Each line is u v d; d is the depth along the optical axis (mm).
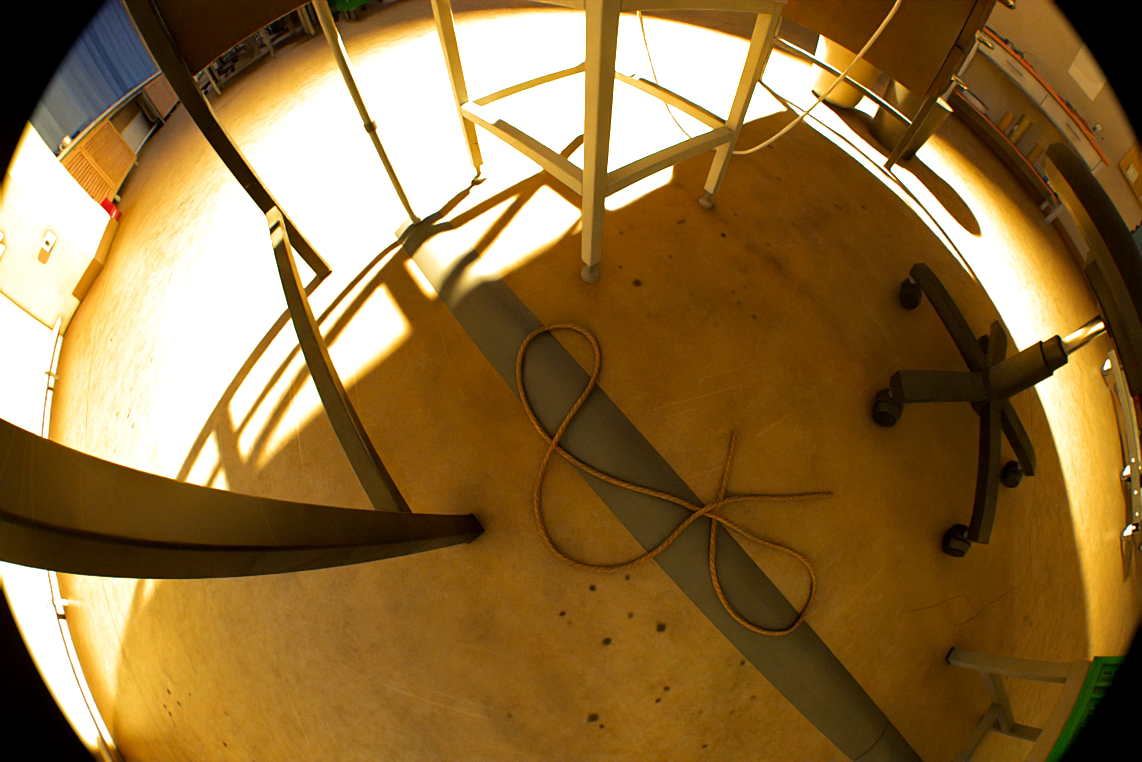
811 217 591
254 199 332
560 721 315
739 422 447
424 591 371
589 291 513
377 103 774
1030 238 756
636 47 894
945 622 317
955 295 548
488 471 425
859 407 453
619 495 410
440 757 285
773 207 593
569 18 1048
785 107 776
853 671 315
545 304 505
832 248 563
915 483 408
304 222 590
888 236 593
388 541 182
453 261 522
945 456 420
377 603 361
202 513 68
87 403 432
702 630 357
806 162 665
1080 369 500
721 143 429
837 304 517
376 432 439
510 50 880
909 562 365
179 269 580
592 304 505
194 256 591
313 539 119
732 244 552
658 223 563
